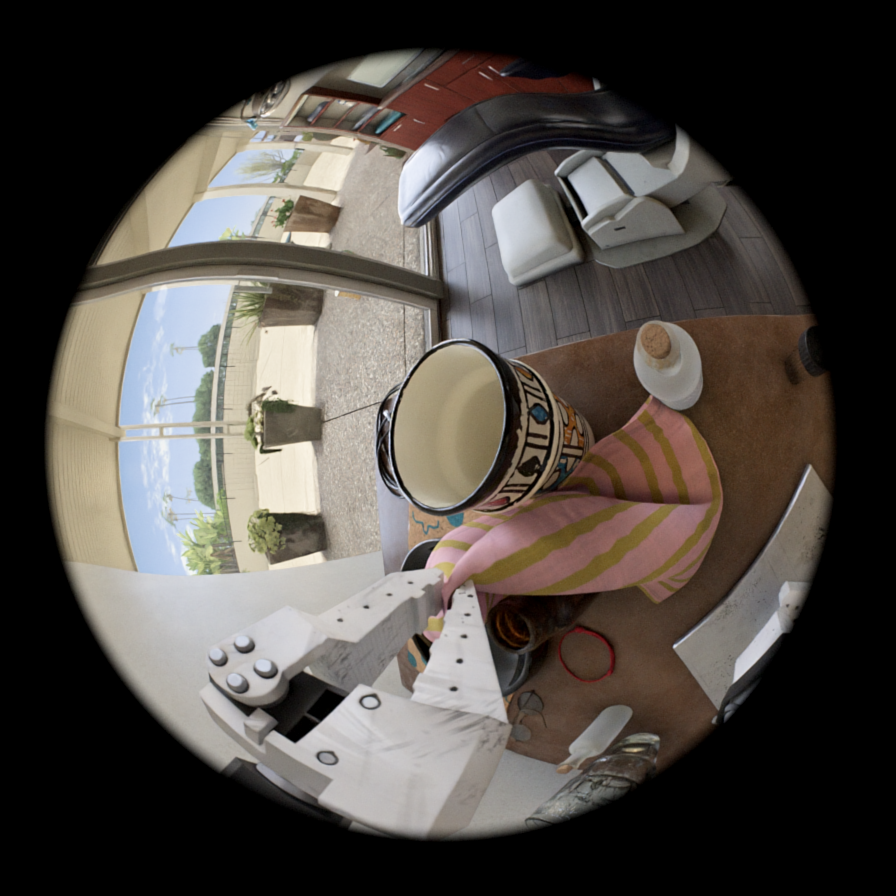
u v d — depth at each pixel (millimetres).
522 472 131
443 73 391
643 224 623
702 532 106
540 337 1175
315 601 804
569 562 105
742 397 107
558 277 1072
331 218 3279
